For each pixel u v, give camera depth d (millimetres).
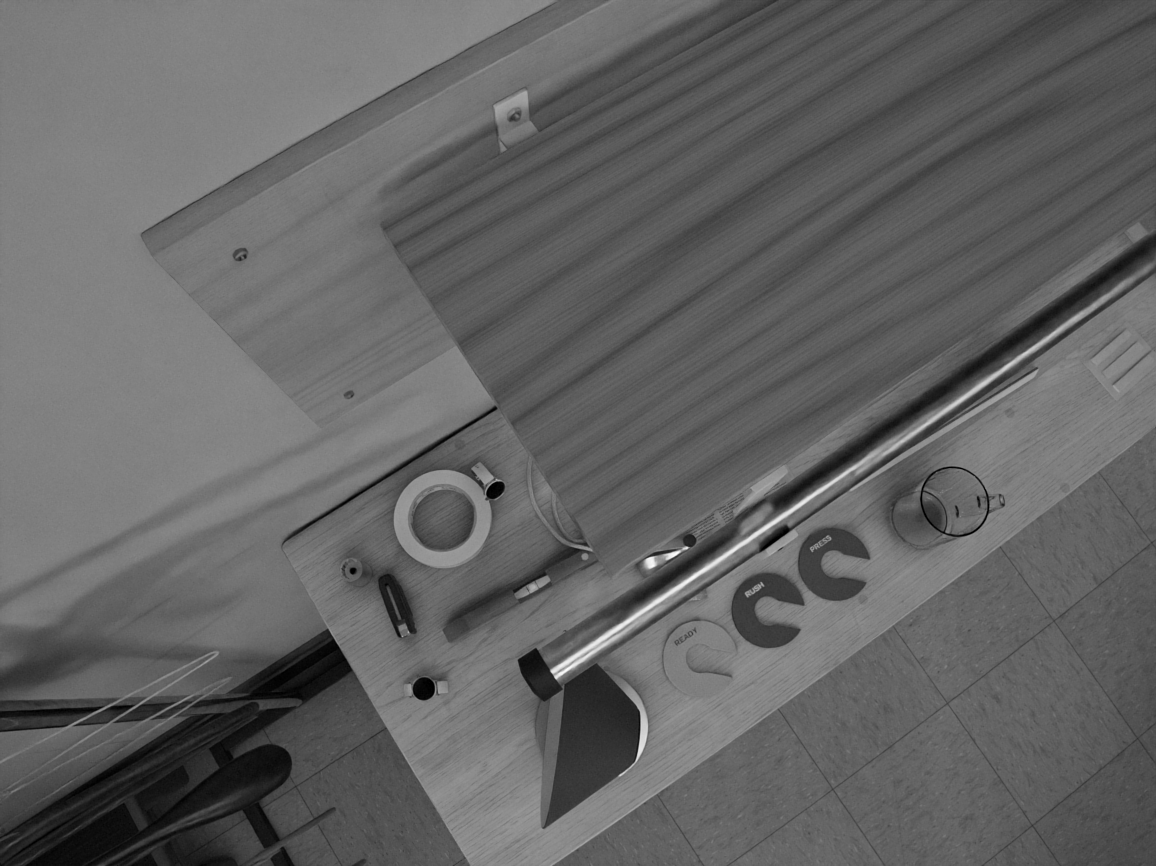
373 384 827
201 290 549
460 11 497
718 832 1823
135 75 405
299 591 1380
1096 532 1977
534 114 598
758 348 537
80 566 830
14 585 780
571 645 571
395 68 507
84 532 776
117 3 367
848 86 582
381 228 557
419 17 483
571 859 1809
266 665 1708
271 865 1800
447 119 547
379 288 680
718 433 524
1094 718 1879
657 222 556
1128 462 2017
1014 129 576
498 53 528
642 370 533
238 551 1059
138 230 496
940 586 1101
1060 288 1199
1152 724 1875
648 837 1820
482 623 1051
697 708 1065
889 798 1840
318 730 1867
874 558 1109
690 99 578
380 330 741
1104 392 1163
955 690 1893
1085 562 1961
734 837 1821
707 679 1069
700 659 1079
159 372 633
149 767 846
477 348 536
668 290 546
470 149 590
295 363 703
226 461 827
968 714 1881
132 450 705
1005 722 1877
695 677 1070
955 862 1809
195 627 1220
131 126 429
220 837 1812
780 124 574
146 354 604
